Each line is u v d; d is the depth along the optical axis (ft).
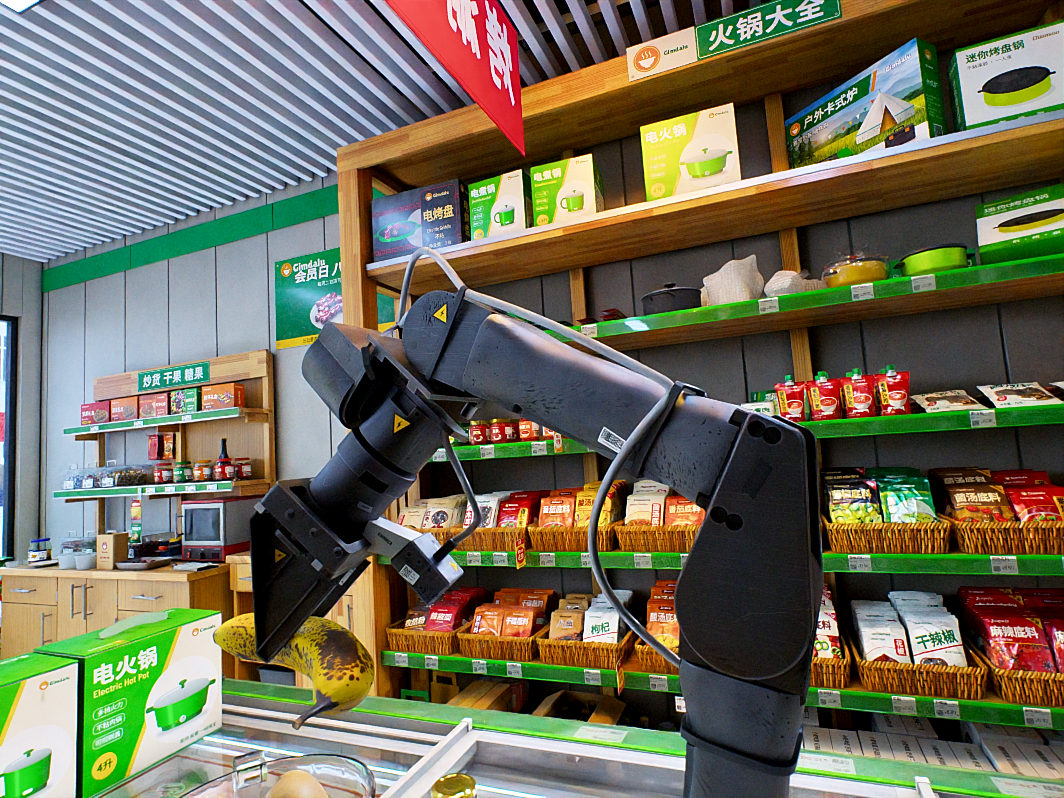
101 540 9.638
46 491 13.054
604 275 8.316
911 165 5.736
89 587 9.487
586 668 6.541
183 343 11.621
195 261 11.634
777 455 0.882
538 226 7.105
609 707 6.882
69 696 2.922
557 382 1.135
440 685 8.267
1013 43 5.413
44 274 13.547
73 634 9.655
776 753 0.911
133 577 9.076
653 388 1.056
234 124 8.666
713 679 0.950
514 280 8.865
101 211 11.209
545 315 8.631
